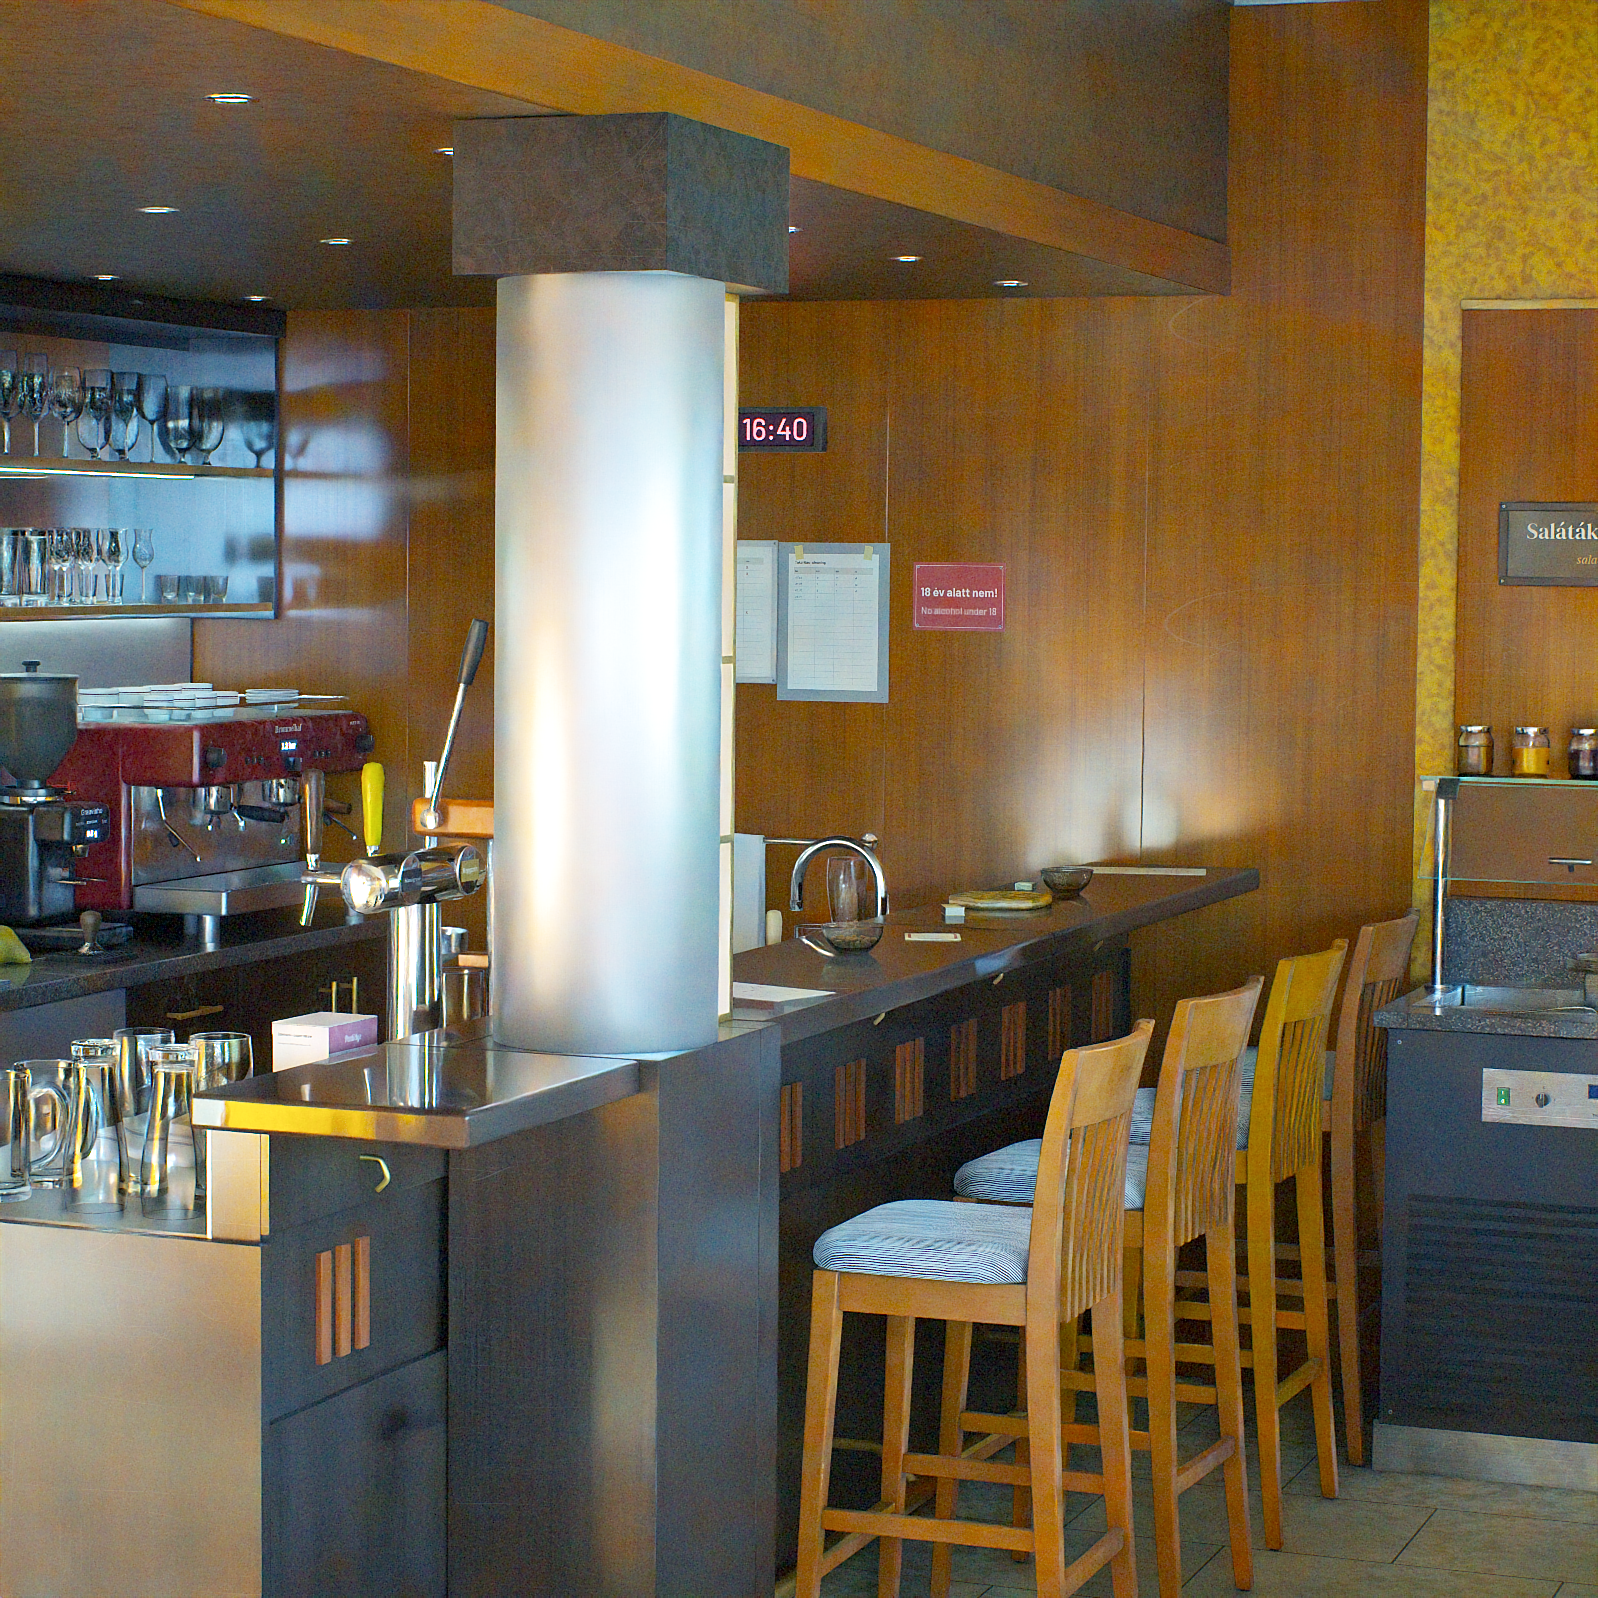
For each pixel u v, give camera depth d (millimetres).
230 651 8512
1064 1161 5169
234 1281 4311
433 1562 4746
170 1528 4365
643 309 4627
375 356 8327
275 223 6161
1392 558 7492
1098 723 7745
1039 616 7780
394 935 5157
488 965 5584
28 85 4344
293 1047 4752
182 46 4001
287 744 7911
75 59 4111
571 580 4647
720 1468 4860
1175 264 7176
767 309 7967
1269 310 7557
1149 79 7006
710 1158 4791
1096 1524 6557
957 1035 6682
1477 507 7406
